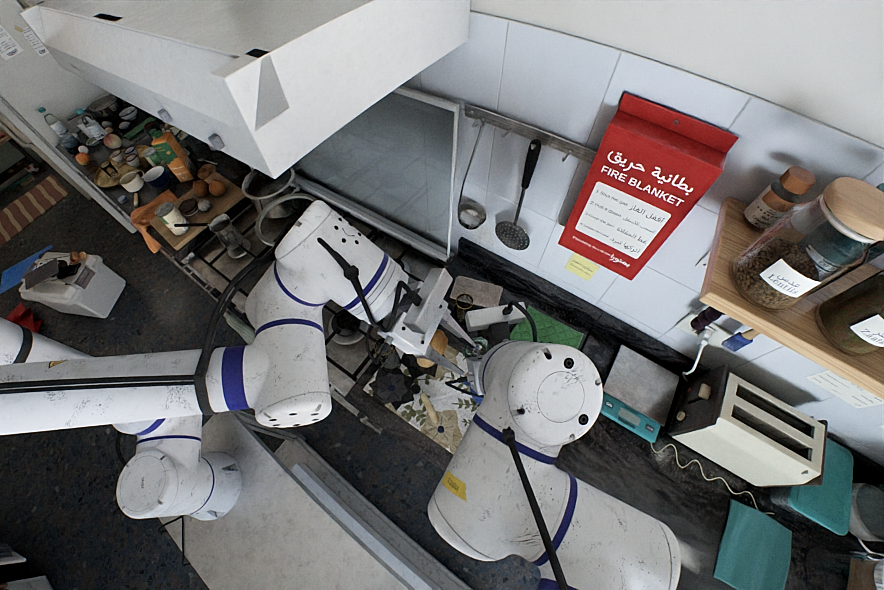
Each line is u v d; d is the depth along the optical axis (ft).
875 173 1.223
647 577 0.867
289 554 2.775
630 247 2.162
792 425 2.273
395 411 2.920
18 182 9.364
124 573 4.461
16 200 9.136
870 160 1.206
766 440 2.105
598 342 3.190
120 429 2.273
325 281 1.399
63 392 1.053
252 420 3.877
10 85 4.516
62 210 8.768
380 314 1.516
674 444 2.691
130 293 7.146
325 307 3.479
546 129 2.113
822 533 2.254
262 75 1.043
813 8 1.023
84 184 6.190
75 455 5.351
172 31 1.216
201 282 7.235
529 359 1.031
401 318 1.588
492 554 0.990
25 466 5.219
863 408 2.063
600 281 2.869
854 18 0.971
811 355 1.281
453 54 2.067
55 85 5.034
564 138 2.087
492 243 3.381
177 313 6.846
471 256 3.658
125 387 1.084
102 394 1.101
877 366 1.193
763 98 1.327
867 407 2.035
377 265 1.459
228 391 1.275
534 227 2.867
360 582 2.669
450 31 1.747
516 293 3.484
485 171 2.709
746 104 1.371
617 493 2.530
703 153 1.540
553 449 1.049
